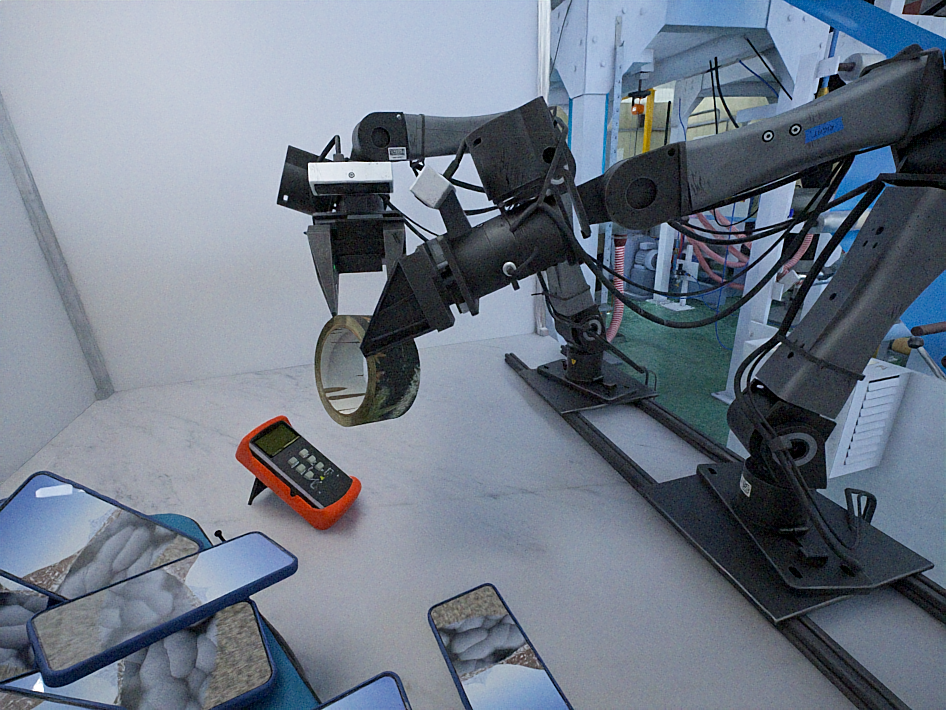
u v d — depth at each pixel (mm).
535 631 408
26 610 342
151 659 270
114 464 704
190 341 984
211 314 976
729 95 4174
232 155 887
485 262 386
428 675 376
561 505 564
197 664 272
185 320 966
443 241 363
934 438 1017
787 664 370
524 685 356
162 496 622
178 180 877
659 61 2827
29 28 749
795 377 400
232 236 936
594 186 413
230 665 275
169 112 837
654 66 2875
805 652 372
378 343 395
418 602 442
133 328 944
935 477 1026
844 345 380
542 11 932
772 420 416
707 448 640
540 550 497
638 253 4936
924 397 1024
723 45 2369
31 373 765
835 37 1987
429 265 351
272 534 541
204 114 853
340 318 435
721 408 2584
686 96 3978
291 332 1036
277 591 463
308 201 552
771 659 374
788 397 404
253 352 1028
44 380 794
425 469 650
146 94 819
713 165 342
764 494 449
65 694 245
